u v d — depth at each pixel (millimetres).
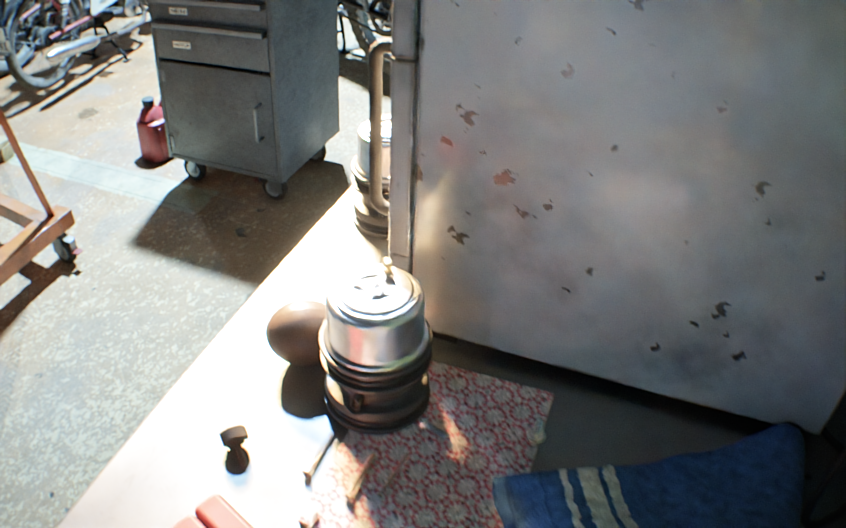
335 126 2599
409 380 548
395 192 584
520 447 563
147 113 2565
